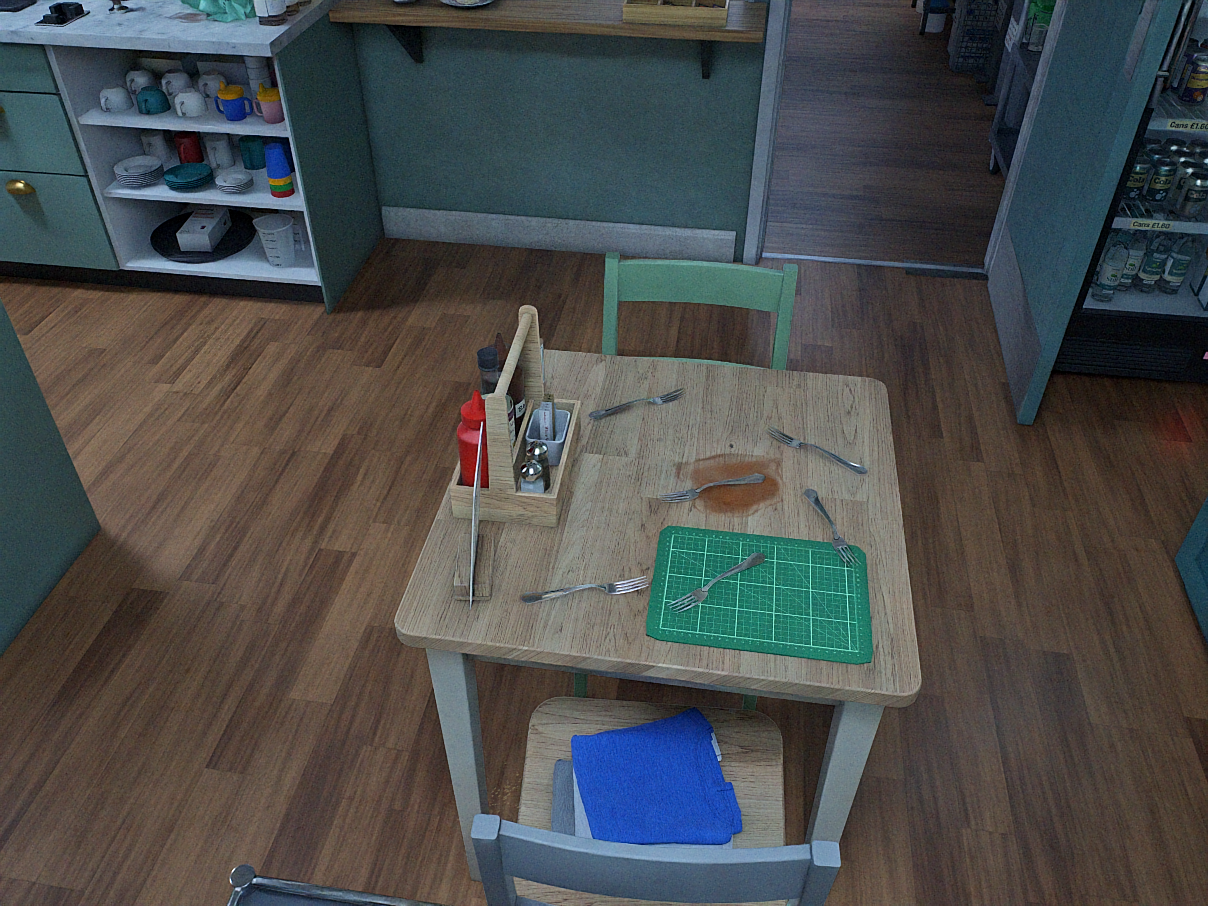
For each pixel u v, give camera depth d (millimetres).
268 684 2175
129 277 3464
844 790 1463
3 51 2927
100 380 3055
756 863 995
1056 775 2004
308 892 985
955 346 3206
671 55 3206
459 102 3413
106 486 2677
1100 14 2570
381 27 3292
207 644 2261
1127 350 2941
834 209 3965
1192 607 2347
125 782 1990
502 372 1410
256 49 2762
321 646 2257
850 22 5859
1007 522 2573
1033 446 2813
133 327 3287
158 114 3085
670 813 1419
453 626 1339
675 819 1412
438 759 2031
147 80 3212
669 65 3226
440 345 3207
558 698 1605
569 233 3648
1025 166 3156
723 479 1572
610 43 3211
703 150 3388
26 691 2160
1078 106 2664
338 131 3274
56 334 3254
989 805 1953
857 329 3284
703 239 3581
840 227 3845
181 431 2861
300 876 1840
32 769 2012
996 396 2997
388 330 3275
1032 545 2509
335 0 3149
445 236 3735
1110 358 2969
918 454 2786
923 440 2834
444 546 1456
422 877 1839
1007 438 2841
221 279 3409
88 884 1828
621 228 3606
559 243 3680
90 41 2822
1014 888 1824
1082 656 2237
